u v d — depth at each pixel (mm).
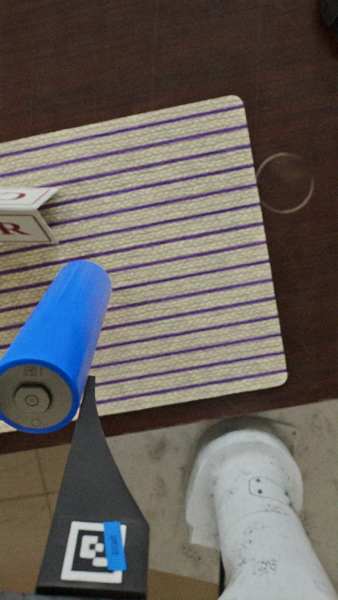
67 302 231
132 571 133
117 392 487
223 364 479
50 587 128
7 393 183
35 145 460
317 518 563
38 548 1334
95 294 259
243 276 467
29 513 1322
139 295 474
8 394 184
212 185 458
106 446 175
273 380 479
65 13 448
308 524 564
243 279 468
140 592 129
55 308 222
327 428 549
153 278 471
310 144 454
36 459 1302
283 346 479
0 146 461
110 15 447
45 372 180
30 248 472
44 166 462
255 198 458
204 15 443
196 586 1329
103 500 153
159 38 447
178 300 473
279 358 476
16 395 181
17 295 479
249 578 315
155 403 487
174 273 470
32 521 1325
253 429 508
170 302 473
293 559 317
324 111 450
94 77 454
